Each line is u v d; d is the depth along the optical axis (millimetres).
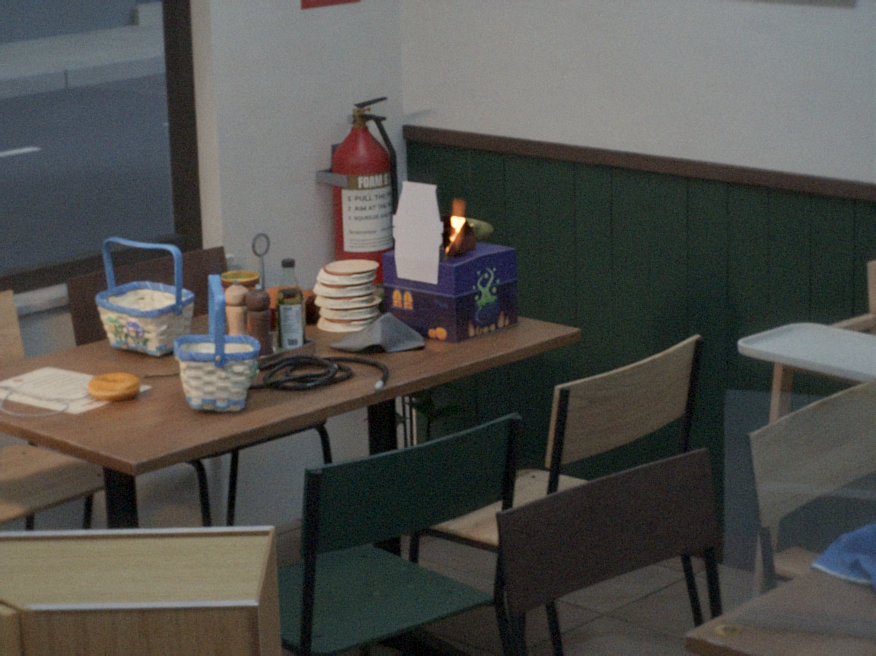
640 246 5309
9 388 4269
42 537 3056
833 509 5051
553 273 5527
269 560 2972
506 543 3322
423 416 5971
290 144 5531
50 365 4453
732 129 5055
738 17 4978
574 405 4036
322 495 3591
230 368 4042
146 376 4335
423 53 5711
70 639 2787
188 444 3892
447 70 5663
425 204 4517
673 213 5215
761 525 3696
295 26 5482
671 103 5166
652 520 3541
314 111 5574
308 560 3611
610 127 5314
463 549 5489
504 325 4637
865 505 4984
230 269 5448
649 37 5173
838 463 3890
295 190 5567
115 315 4480
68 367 4434
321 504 3597
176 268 4429
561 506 3414
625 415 4160
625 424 4169
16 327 4900
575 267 5472
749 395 5162
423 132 5738
